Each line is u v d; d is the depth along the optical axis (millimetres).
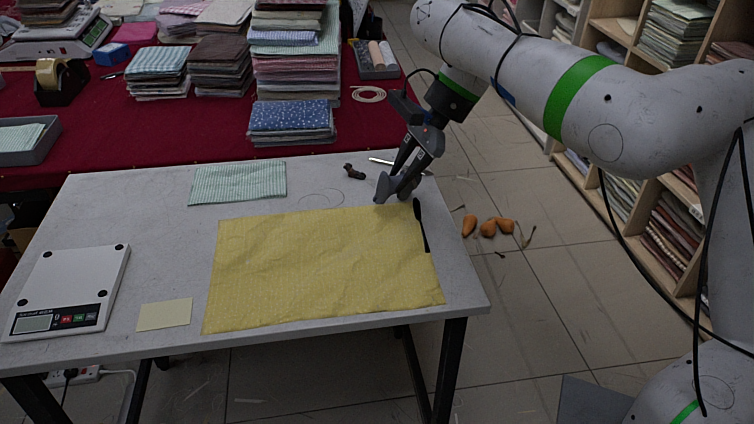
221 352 1734
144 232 1069
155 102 1544
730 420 636
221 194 1171
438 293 937
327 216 1116
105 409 1568
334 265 993
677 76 618
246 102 1551
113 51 1745
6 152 1227
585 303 1921
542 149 2812
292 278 965
